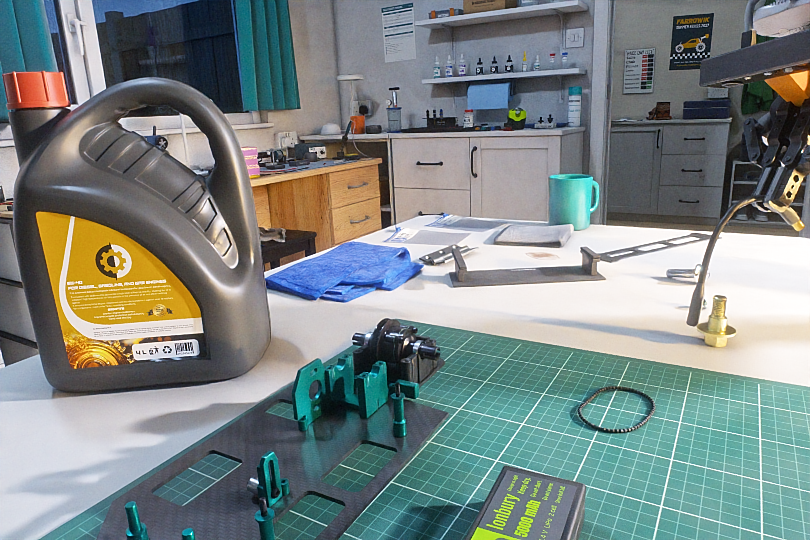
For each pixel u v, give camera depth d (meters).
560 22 2.740
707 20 4.408
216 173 0.492
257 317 0.510
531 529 0.269
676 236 0.958
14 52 1.795
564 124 2.765
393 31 3.203
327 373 0.363
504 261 0.851
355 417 0.360
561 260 0.842
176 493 0.347
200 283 0.465
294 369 0.520
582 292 0.695
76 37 2.168
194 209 0.482
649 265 0.796
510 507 0.285
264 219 2.809
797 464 0.345
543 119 2.904
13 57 1.800
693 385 0.449
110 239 0.448
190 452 0.329
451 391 0.460
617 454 0.366
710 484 0.332
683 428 0.391
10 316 1.654
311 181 2.646
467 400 0.444
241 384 0.495
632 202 4.661
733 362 0.491
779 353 0.504
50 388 0.502
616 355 0.510
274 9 2.730
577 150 2.737
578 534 0.290
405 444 0.328
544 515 0.278
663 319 0.597
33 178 0.433
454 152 2.744
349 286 0.739
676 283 0.712
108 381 0.478
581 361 0.502
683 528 0.299
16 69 1.810
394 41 3.216
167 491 0.349
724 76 0.522
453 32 3.024
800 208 4.386
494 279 0.753
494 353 0.527
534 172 2.576
